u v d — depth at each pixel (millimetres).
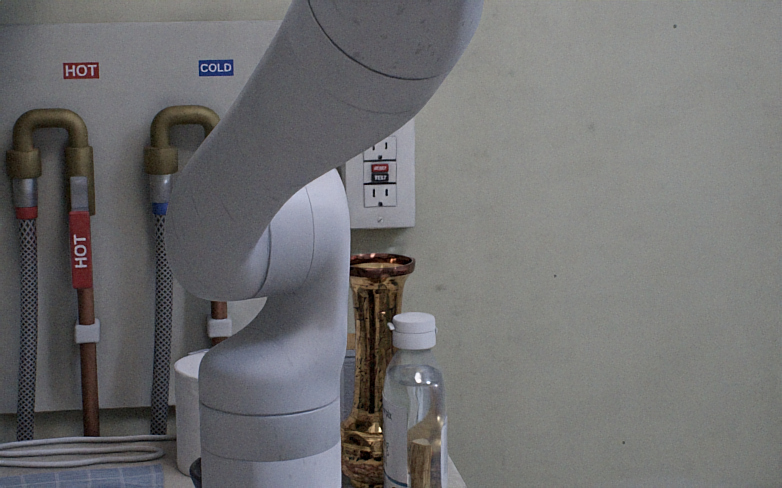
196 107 1535
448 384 1676
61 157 1552
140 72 1548
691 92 1654
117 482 1407
